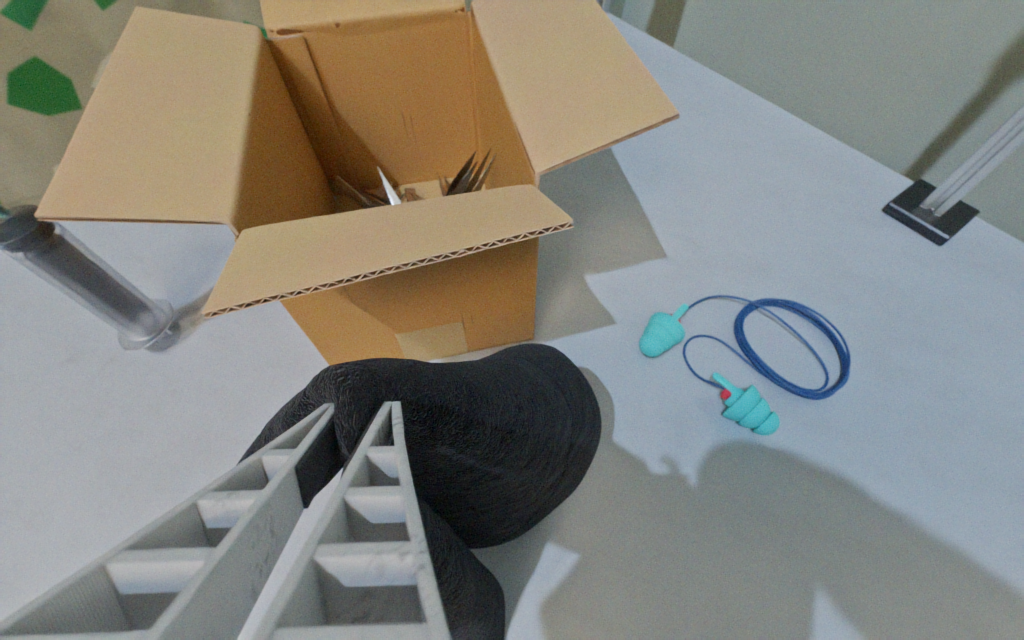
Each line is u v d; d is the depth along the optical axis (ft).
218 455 1.059
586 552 0.943
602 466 1.037
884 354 1.184
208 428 1.094
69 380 1.167
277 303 1.290
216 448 1.068
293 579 0.192
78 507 1.000
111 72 0.828
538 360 0.681
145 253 1.396
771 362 1.174
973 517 0.972
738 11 2.532
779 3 2.350
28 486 1.026
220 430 1.091
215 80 0.888
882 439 1.064
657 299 1.284
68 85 1.357
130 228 1.453
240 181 0.764
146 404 1.129
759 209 1.471
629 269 1.343
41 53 1.279
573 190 1.527
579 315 1.258
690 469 1.031
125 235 1.437
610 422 1.092
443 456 0.460
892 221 1.437
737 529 0.964
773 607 0.888
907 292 1.289
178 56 0.903
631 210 1.474
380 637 0.166
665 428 1.083
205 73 0.893
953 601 0.891
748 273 1.331
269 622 0.172
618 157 1.616
